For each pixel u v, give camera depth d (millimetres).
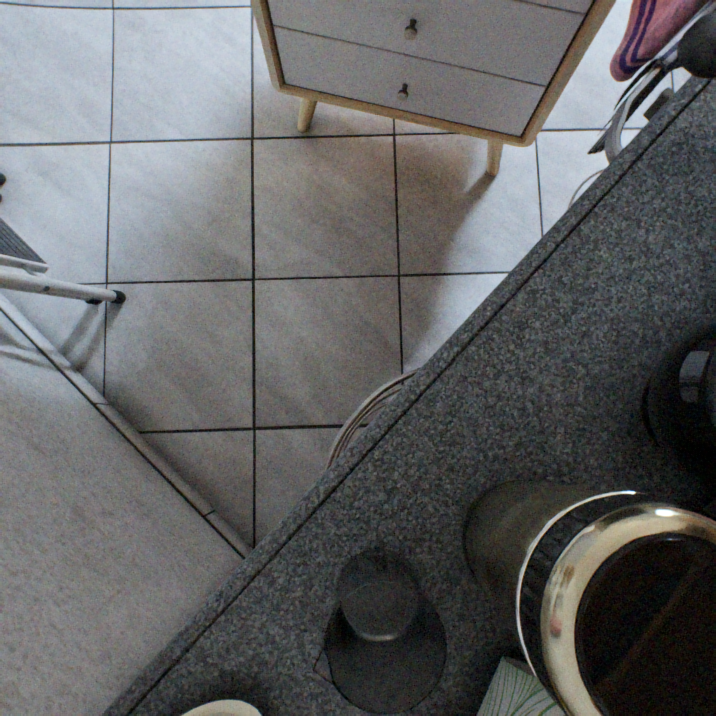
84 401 1129
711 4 593
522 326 367
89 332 1240
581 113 1296
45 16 1327
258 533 1190
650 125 385
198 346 1236
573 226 374
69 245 1264
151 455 1153
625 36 752
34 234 1267
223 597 348
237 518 1193
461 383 362
